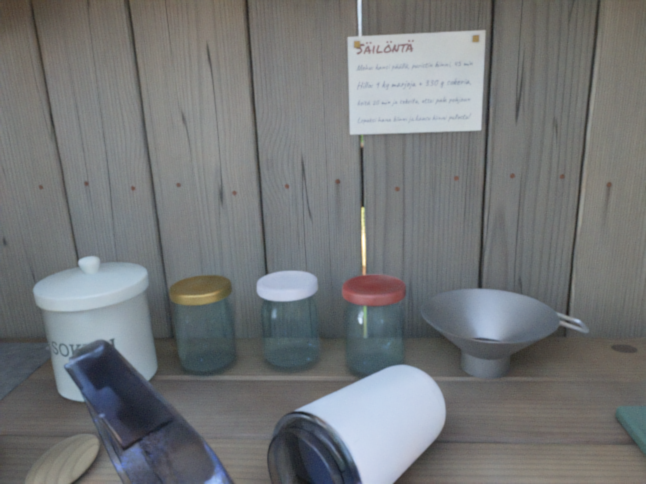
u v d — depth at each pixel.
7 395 0.547
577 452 0.428
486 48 0.562
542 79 0.566
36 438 0.474
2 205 0.655
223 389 0.542
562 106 0.573
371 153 0.603
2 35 0.595
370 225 0.627
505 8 0.549
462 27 0.557
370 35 0.566
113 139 0.620
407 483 0.402
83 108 0.612
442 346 0.614
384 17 0.560
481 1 0.549
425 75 0.572
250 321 0.675
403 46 0.565
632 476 0.400
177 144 0.616
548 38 0.554
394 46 0.566
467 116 0.581
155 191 0.635
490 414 0.483
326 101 0.590
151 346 0.564
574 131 0.579
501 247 0.623
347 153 0.605
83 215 0.651
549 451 0.431
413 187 0.610
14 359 0.620
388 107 0.584
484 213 0.617
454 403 0.502
